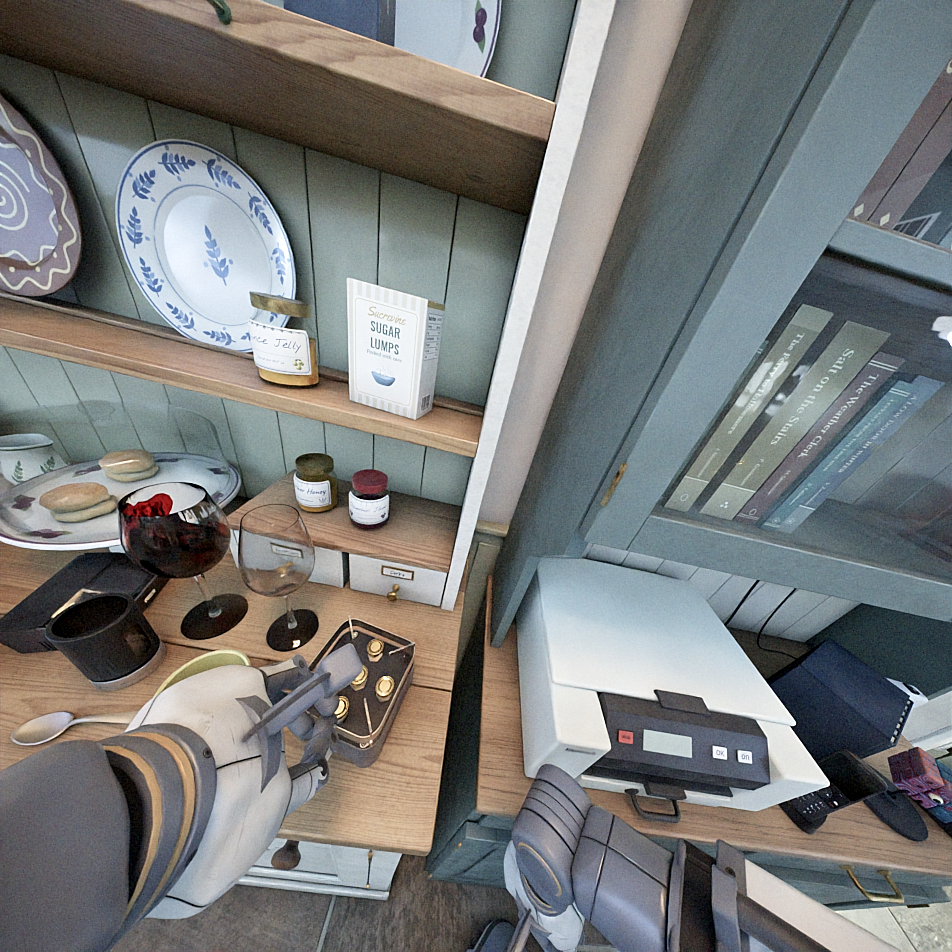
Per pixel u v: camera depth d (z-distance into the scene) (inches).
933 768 18.81
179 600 17.53
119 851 3.13
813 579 11.75
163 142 14.30
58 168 14.63
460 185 13.82
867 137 5.64
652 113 14.52
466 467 23.40
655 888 7.93
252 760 5.23
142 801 3.67
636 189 13.67
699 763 15.46
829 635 31.10
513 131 8.97
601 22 7.75
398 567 19.28
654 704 16.36
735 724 16.48
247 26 8.17
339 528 19.71
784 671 25.30
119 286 18.00
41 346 13.03
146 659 13.96
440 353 19.08
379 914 29.47
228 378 13.95
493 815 16.22
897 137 5.63
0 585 16.02
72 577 15.26
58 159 15.13
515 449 24.38
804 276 6.79
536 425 23.21
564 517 13.62
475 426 16.53
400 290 17.37
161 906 4.14
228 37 8.32
